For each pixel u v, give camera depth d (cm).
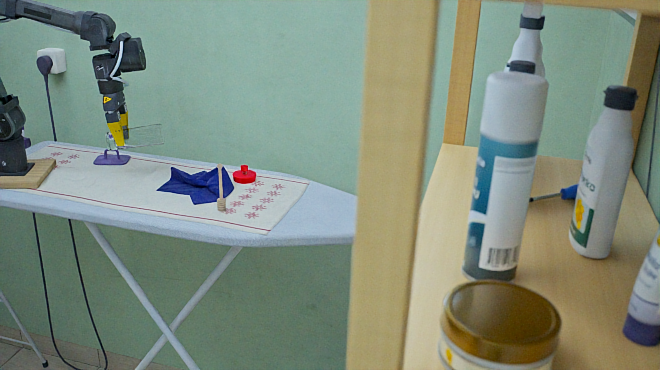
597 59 137.6
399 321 38.2
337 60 153.8
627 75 91.7
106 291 203.7
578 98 141.8
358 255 37.3
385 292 37.7
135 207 137.8
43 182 148.7
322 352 188.9
